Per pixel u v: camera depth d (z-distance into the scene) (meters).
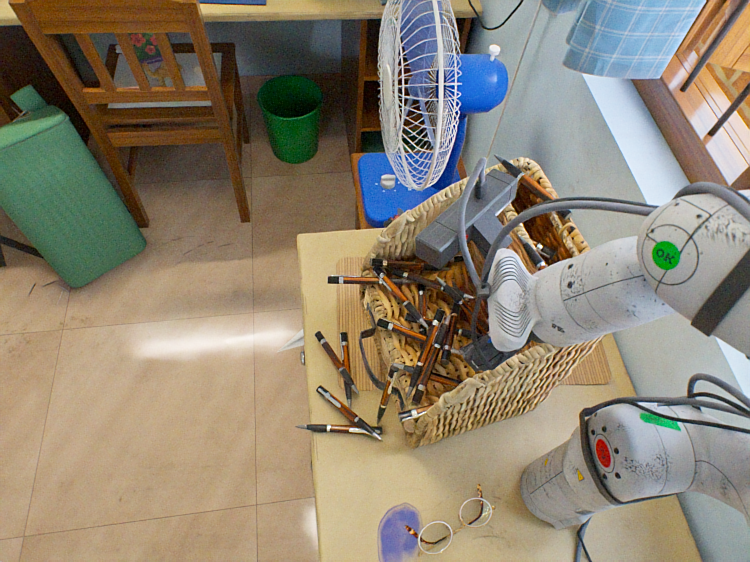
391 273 0.828
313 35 2.085
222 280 1.782
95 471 1.443
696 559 0.750
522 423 0.835
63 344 1.625
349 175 2.067
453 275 0.831
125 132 1.542
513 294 0.448
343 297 0.927
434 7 0.879
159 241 1.845
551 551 0.742
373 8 1.389
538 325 0.459
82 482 1.426
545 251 0.676
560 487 0.648
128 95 1.413
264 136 2.144
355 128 1.805
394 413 0.829
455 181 1.365
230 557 1.359
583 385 0.876
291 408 1.572
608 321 0.400
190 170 2.023
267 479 1.464
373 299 0.801
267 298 1.758
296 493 1.450
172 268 1.792
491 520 0.757
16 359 1.590
